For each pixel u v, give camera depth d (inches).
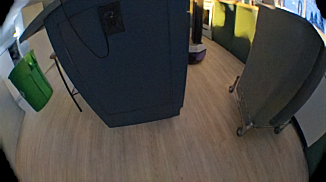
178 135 28.55
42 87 35.17
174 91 24.59
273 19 10.20
